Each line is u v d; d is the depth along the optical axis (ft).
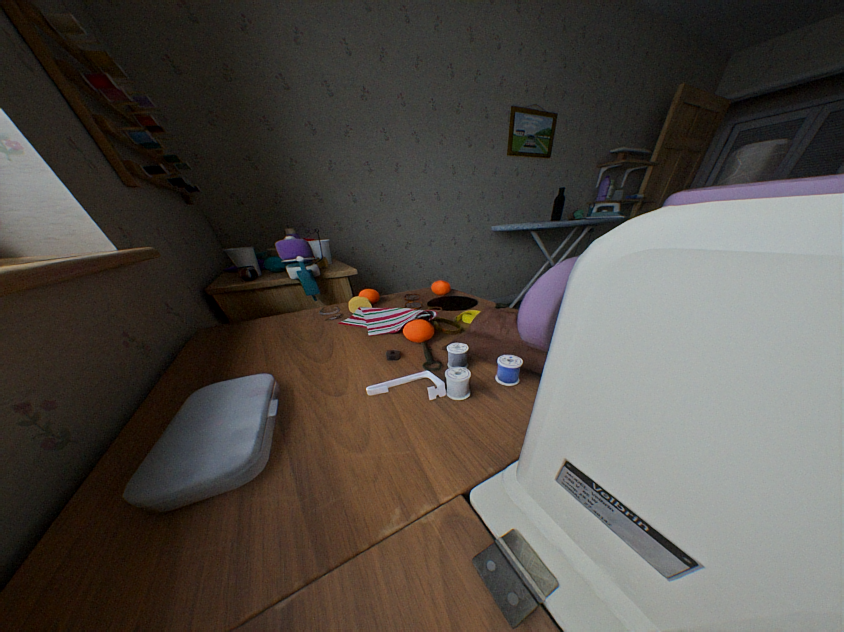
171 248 2.031
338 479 0.641
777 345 0.171
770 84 6.618
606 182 6.686
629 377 0.265
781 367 0.173
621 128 6.432
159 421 0.878
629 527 0.338
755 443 0.199
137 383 1.099
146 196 1.985
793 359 0.167
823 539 0.186
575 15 4.597
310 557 0.493
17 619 0.435
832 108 7.926
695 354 0.210
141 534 0.548
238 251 2.408
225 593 0.451
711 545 0.256
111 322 1.101
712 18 5.562
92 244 1.301
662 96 6.539
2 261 0.978
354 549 0.501
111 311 1.128
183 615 0.428
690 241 0.189
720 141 9.948
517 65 4.561
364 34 3.466
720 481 0.229
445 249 5.786
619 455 0.311
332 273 2.587
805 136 8.466
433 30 3.782
